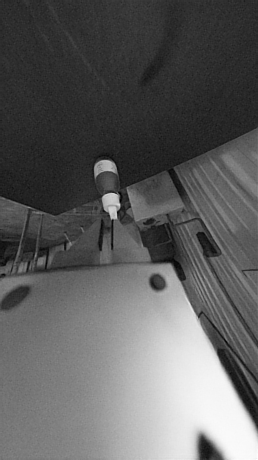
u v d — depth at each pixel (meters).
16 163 0.144
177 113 0.128
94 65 0.092
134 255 0.061
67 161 0.150
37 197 0.203
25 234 0.973
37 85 0.095
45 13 0.078
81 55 0.088
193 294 2.171
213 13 0.091
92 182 0.193
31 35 0.082
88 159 0.152
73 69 0.092
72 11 0.078
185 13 0.087
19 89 0.096
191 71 0.106
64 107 0.106
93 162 0.158
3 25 0.080
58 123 0.115
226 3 0.090
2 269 4.415
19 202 0.208
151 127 0.133
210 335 1.966
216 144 0.178
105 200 0.128
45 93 0.099
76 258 0.058
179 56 0.098
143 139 0.143
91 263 0.056
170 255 1.790
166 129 0.139
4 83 0.094
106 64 0.092
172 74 0.104
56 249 3.831
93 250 0.062
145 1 0.081
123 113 0.117
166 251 1.790
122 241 0.073
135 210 1.201
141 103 0.113
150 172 0.199
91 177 0.182
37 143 0.127
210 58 0.104
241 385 1.557
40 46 0.084
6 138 0.121
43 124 0.114
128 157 0.162
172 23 0.088
